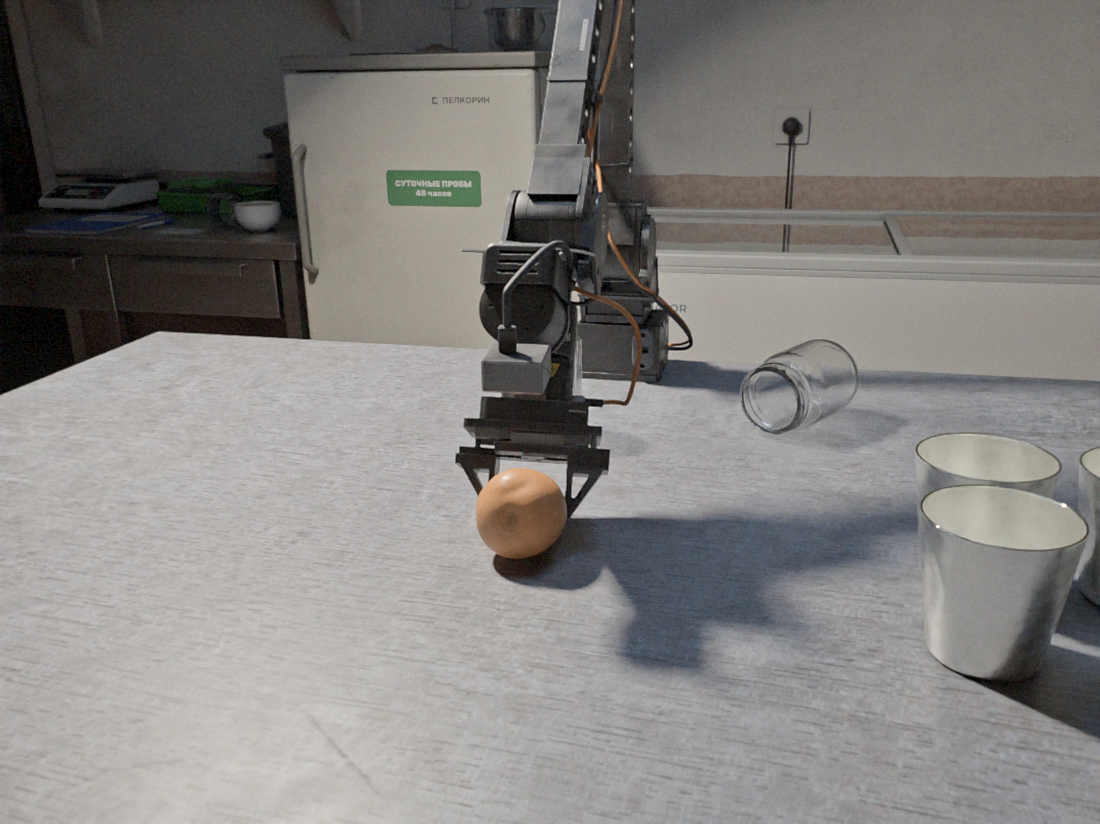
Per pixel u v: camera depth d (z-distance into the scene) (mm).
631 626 643
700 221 2369
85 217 2563
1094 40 2240
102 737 546
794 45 2392
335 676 596
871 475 870
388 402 1085
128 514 821
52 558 749
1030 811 481
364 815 485
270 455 941
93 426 1028
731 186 2535
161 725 555
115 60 2840
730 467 893
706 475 877
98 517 817
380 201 2060
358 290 2139
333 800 495
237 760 525
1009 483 621
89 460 938
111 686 591
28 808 495
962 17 2288
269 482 879
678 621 647
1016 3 2253
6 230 2433
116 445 974
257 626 651
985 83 2320
